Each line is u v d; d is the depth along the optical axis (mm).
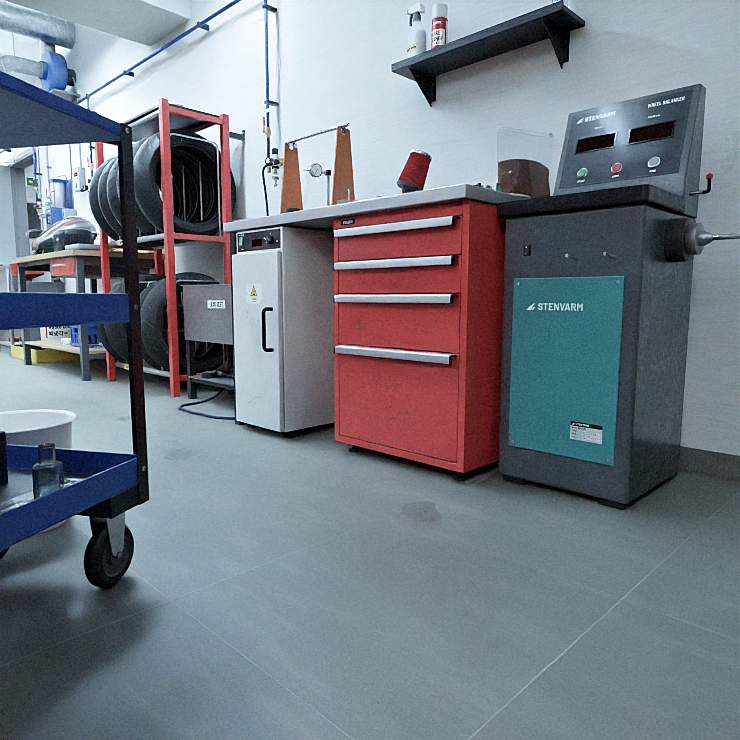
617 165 1760
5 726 769
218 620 1023
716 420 1842
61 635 976
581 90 2049
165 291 3272
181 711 797
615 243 1494
